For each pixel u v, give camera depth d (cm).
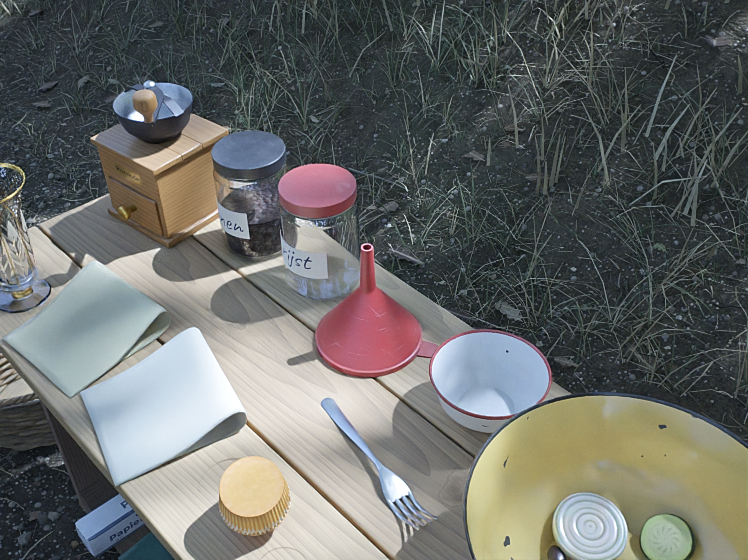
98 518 128.9
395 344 87.8
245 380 87.5
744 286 143.9
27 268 93.9
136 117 104.0
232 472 71.5
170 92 104.6
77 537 134.5
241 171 94.1
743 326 141.4
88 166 216.1
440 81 186.2
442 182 176.8
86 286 95.0
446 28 190.0
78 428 82.9
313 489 77.1
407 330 89.2
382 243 176.2
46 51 254.3
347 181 91.7
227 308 96.0
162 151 100.4
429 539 73.0
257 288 99.5
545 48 176.2
